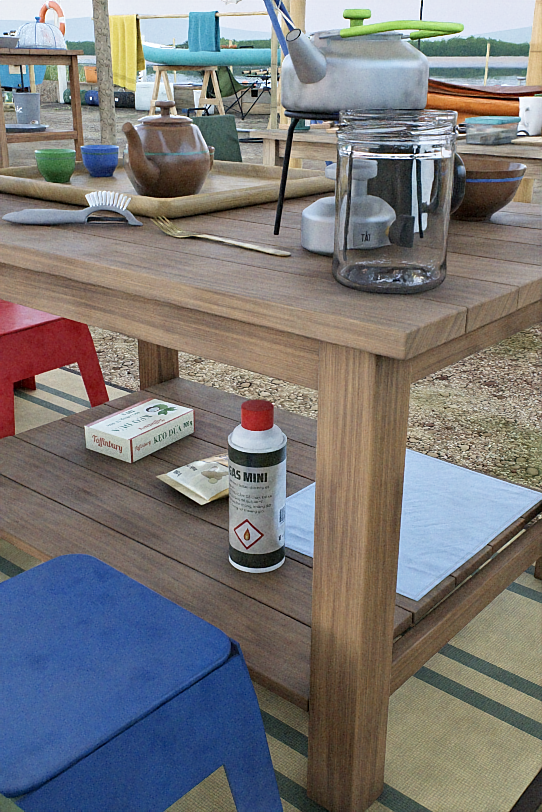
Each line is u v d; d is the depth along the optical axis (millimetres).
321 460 760
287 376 784
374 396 705
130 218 1031
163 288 792
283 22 4812
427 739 979
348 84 793
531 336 2436
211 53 8926
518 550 1168
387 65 791
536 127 2967
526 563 1193
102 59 5727
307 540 1152
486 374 2138
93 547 1135
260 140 8377
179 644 760
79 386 2027
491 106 3617
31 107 8763
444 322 677
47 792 624
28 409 1892
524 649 1130
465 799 901
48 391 1995
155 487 1295
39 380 2063
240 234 992
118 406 1597
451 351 827
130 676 721
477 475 1337
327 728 851
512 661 1107
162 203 1068
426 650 1004
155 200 1069
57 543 1144
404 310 690
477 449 1723
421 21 766
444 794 907
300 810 886
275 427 1046
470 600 1070
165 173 1162
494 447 1732
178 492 1280
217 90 10002
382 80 794
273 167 1404
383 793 907
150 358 1712
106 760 661
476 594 1081
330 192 1312
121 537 1159
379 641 817
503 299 748
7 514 1217
